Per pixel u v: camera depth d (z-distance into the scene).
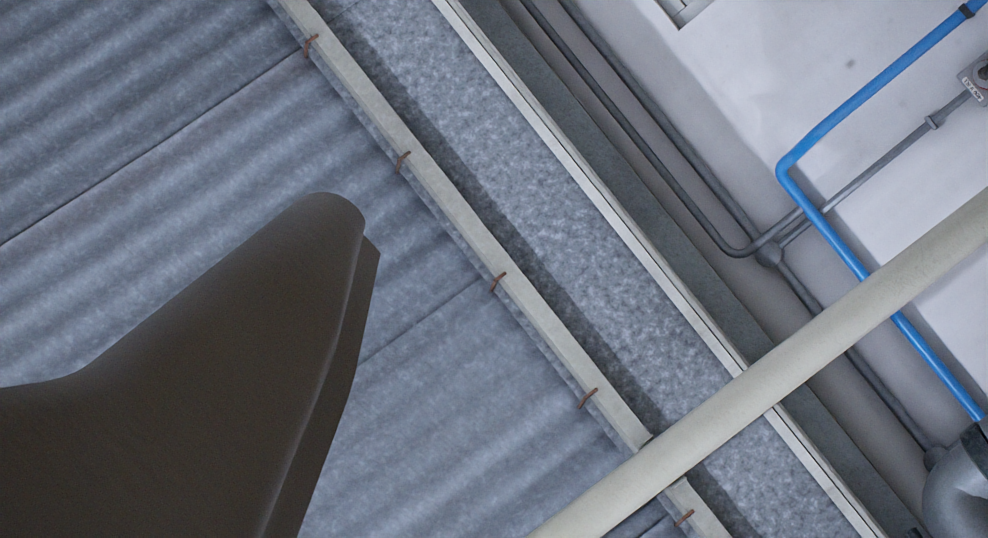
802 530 5.135
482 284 5.240
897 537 5.214
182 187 5.237
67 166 5.213
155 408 0.063
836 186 5.612
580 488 5.152
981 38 5.513
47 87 5.252
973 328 5.540
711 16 5.678
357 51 5.319
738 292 5.683
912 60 5.448
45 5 5.306
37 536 0.053
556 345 5.139
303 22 5.269
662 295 5.232
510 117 5.304
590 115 5.763
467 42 5.326
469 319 5.207
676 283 5.221
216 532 0.060
